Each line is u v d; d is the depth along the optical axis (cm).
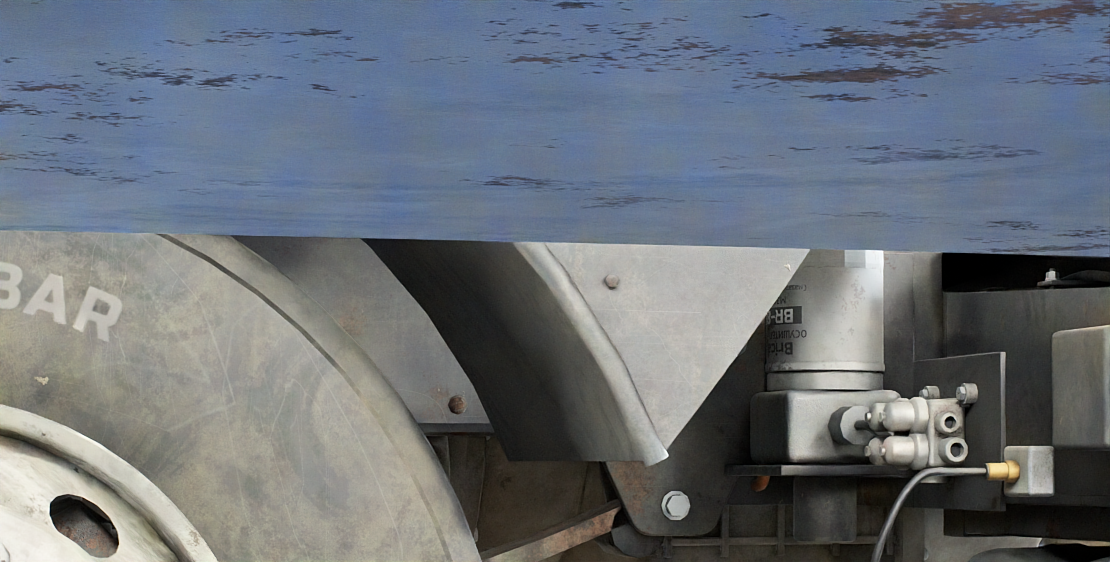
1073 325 266.0
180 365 214.4
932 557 333.8
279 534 216.0
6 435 220.2
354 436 218.1
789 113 49.8
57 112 49.8
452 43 41.7
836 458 279.8
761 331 299.0
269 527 215.9
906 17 39.0
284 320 218.0
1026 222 71.9
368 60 43.5
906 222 72.1
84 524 220.8
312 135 53.5
